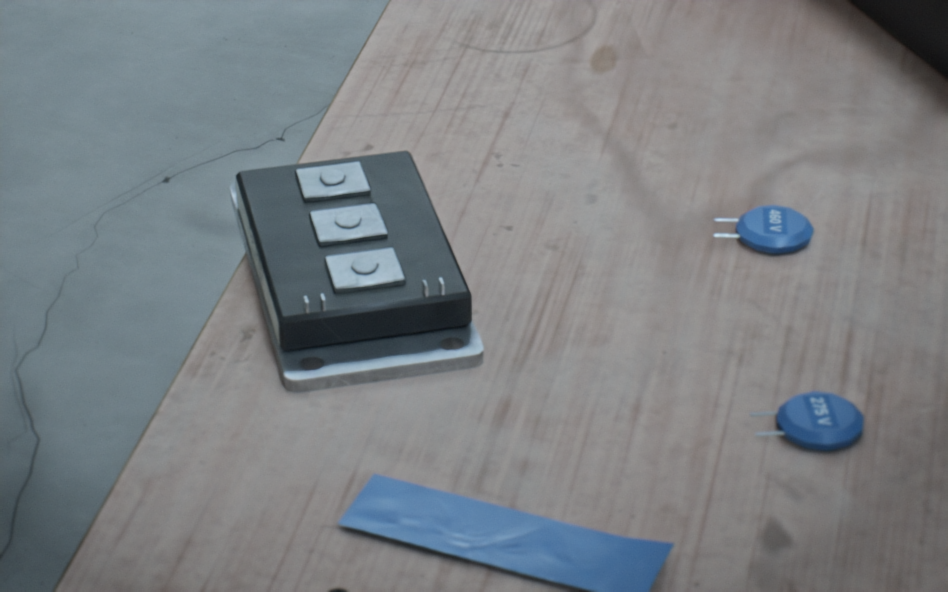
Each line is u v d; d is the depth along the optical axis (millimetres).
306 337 589
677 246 637
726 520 537
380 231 616
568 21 751
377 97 710
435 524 535
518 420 571
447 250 611
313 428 570
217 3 2555
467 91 713
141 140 2303
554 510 541
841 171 669
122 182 2235
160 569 526
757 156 677
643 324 605
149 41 2481
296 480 552
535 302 615
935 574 520
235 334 604
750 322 605
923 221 645
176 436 568
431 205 631
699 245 637
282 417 574
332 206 631
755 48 733
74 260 2120
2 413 1924
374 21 2512
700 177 667
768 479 550
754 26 746
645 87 713
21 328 2028
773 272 625
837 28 744
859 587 517
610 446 562
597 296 616
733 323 605
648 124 694
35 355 1994
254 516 541
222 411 576
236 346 600
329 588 520
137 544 533
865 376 584
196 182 2233
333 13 2530
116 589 520
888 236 639
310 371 583
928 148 679
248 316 611
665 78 718
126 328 2026
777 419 564
